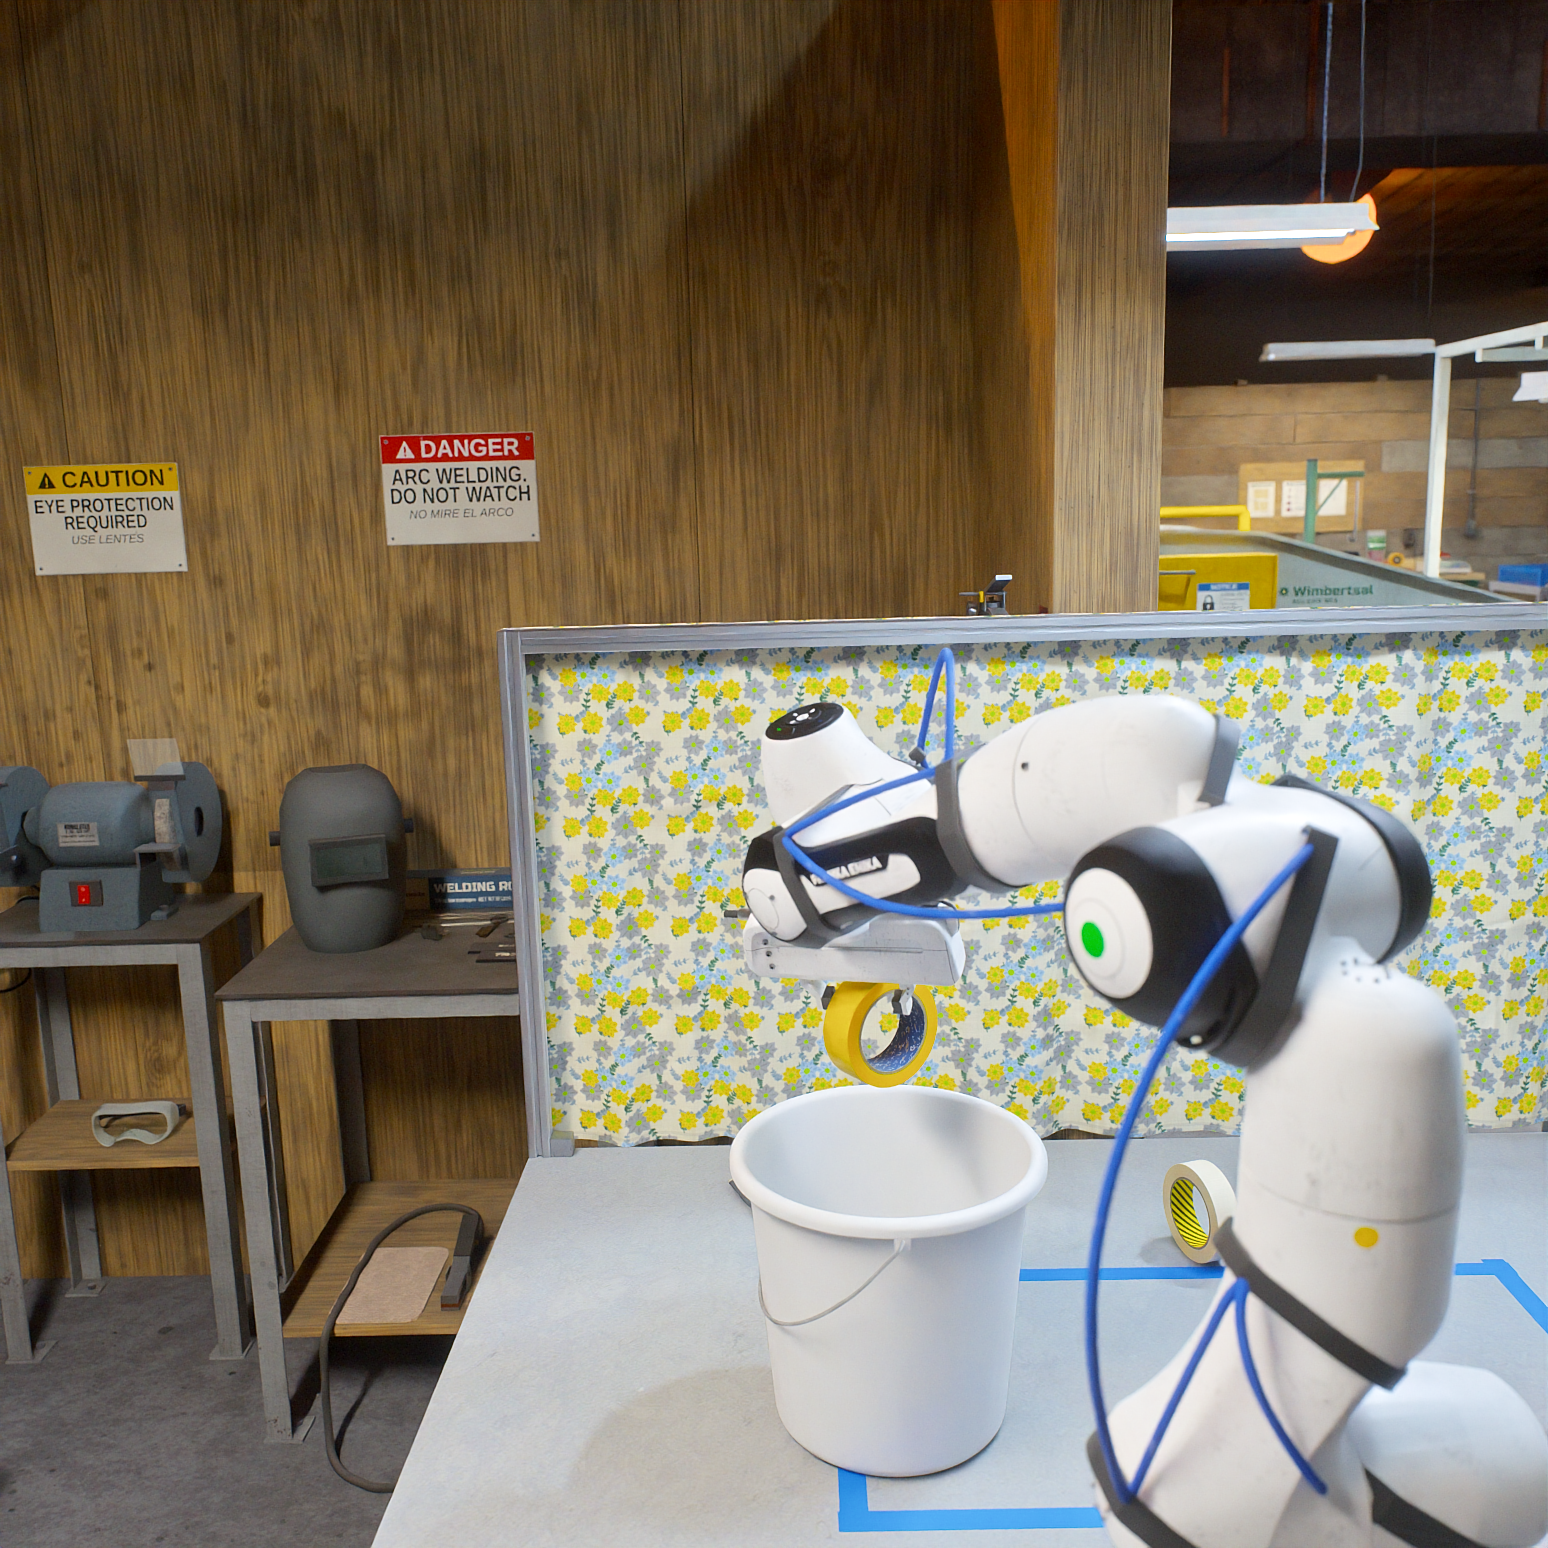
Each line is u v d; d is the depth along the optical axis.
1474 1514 0.763
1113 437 1.859
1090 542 1.884
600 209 2.700
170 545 2.819
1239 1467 0.751
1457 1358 1.469
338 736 2.891
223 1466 2.487
